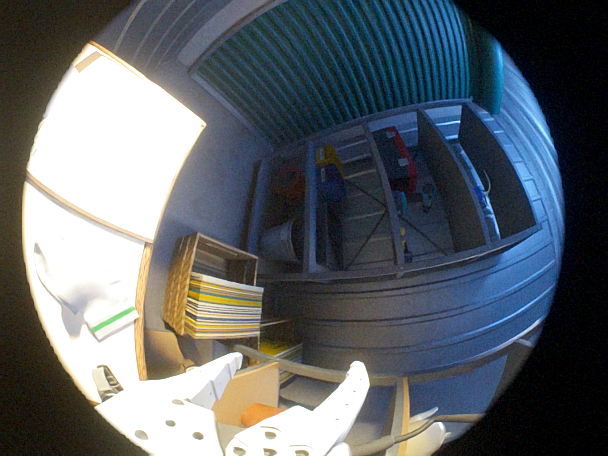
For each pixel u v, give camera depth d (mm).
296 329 1045
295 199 1258
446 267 643
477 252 346
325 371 356
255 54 729
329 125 1293
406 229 902
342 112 1154
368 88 903
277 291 1249
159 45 299
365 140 1325
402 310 748
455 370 155
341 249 1009
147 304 491
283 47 681
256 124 1314
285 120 1276
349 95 987
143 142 152
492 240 510
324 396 590
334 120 1238
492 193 507
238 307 584
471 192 416
